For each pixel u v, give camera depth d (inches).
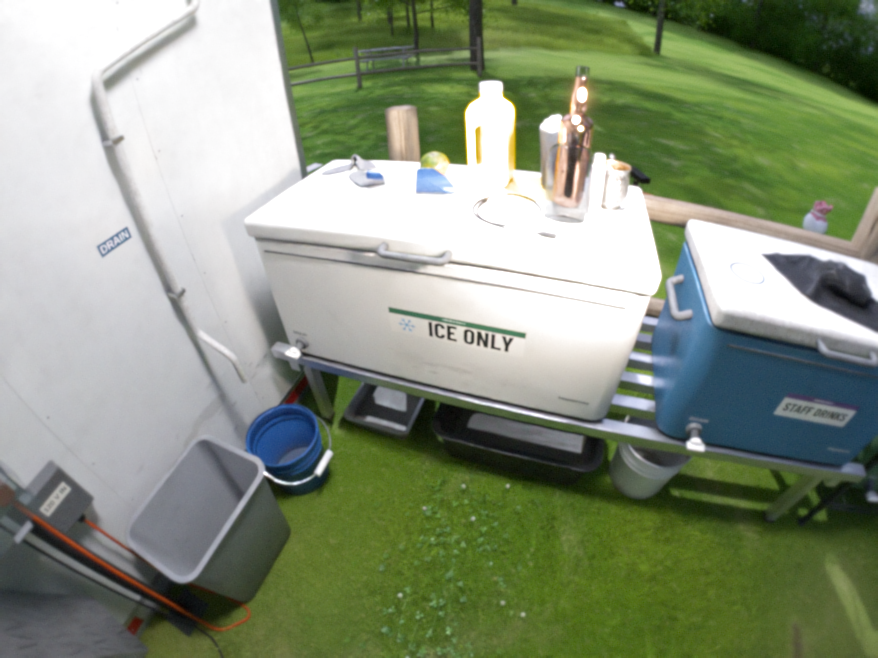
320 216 36.13
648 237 30.08
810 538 36.69
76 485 26.65
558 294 30.40
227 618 37.60
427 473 52.58
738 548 38.51
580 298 29.86
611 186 32.33
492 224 32.34
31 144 20.61
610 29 908.76
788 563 35.23
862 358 20.99
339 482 52.07
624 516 44.85
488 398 41.74
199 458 40.74
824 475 29.76
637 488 44.69
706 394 30.57
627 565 40.01
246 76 38.91
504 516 46.96
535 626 35.93
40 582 23.86
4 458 21.73
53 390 25.87
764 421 29.65
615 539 42.74
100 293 29.23
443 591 40.29
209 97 35.24
